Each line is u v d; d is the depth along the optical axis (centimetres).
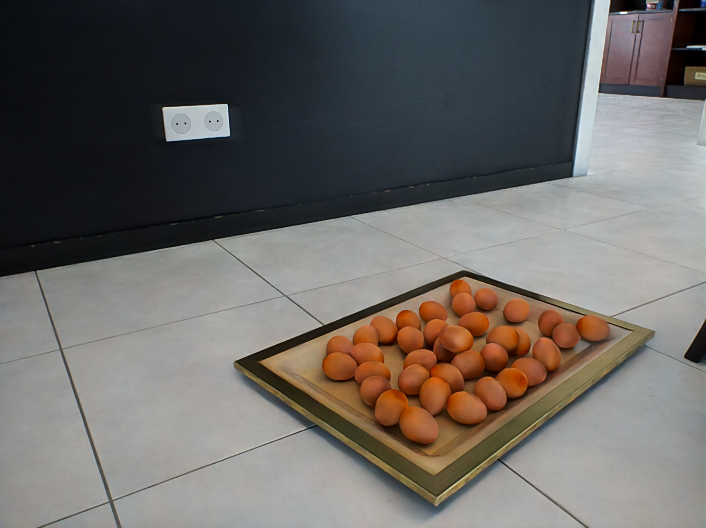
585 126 232.2
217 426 83.7
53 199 140.6
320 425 80.4
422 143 194.2
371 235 167.1
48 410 87.7
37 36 129.4
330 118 173.5
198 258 149.8
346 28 167.8
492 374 95.8
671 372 96.7
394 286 131.7
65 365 100.3
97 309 121.2
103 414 86.6
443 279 127.6
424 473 70.0
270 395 91.0
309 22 161.4
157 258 150.0
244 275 138.6
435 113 193.4
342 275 138.3
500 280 134.7
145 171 150.0
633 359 100.7
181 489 71.9
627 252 152.2
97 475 74.3
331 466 75.6
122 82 141.1
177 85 148.0
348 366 92.7
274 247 157.6
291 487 72.1
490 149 211.2
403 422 78.6
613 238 163.2
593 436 81.1
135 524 66.6
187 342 107.4
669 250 153.5
